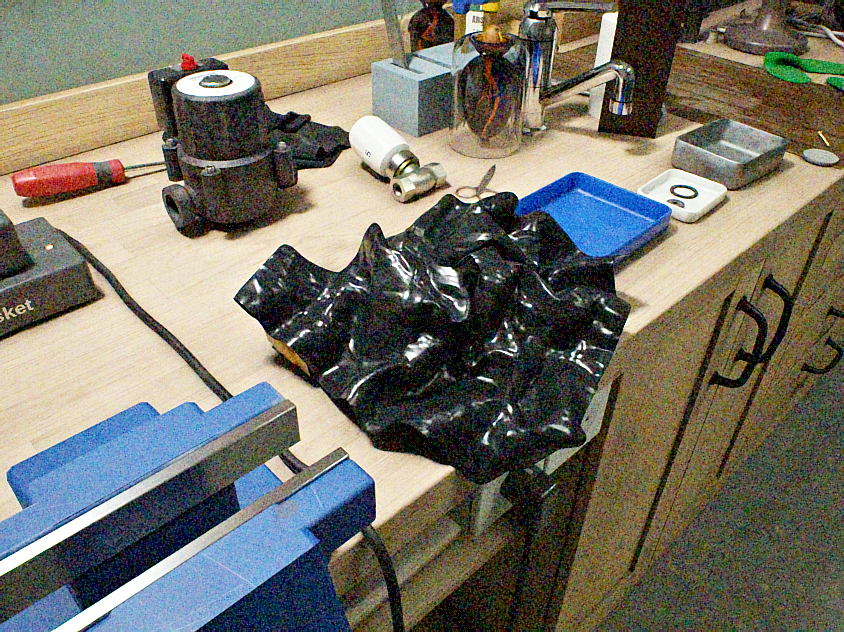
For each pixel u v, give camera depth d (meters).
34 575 0.255
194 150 0.628
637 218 0.708
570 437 0.445
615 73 0.762
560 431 0.444
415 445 0.463
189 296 0.592
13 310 0.536
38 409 0.482
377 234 0.491
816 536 1.443
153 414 0.382
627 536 1.064
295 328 0.494
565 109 0.954
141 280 0.609
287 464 0.442
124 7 0.789
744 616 1.299
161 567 0.249
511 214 0.574
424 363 0.471
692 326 0.798
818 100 1.004
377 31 1.032
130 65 0.824
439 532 0.886
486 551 0.881
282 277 0.500
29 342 0.539
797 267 1.030
